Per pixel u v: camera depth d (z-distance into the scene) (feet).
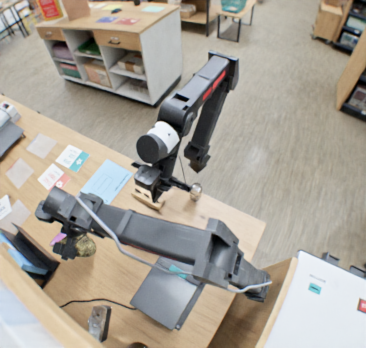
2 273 0.592
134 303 1.596
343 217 4.727
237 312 2.402
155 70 6.545
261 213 5.172
